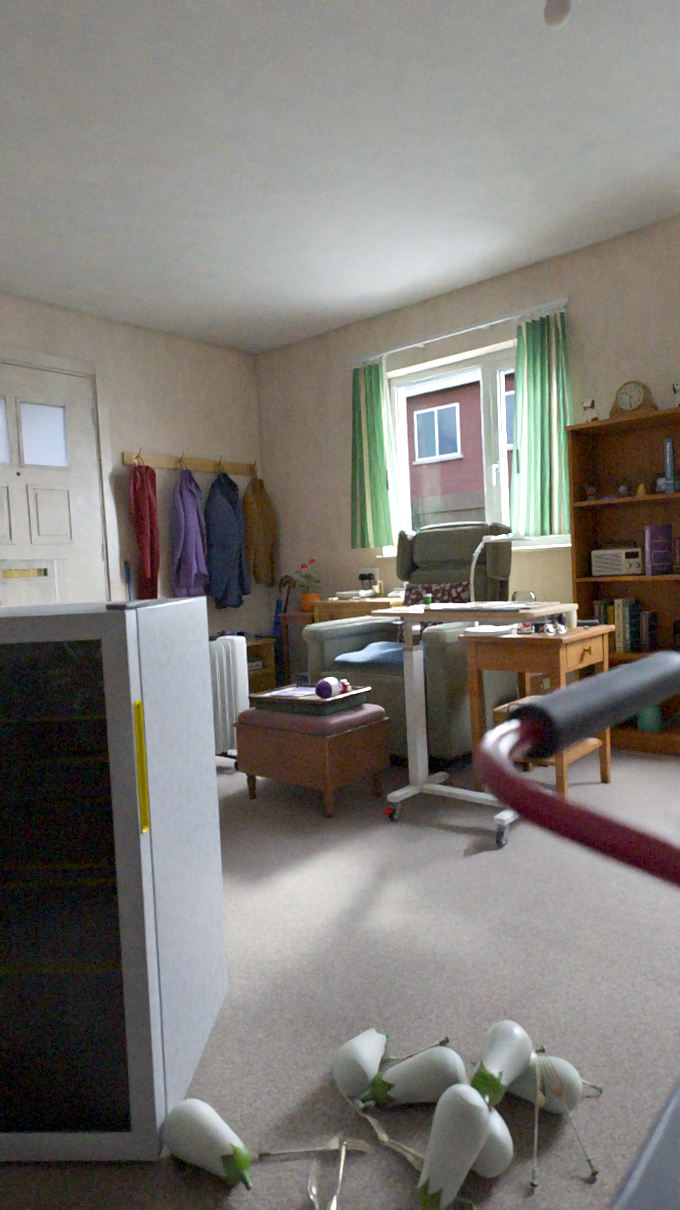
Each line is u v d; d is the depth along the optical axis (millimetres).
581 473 3547
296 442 5007
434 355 4260
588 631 2726
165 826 1240
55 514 4071
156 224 3205
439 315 4221
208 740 1525
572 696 470
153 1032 1148
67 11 2003
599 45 2237
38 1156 1165
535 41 2203
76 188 2886
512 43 2206
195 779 1422
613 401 3626
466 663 3072
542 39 2197
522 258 3762
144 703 1167
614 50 2263
